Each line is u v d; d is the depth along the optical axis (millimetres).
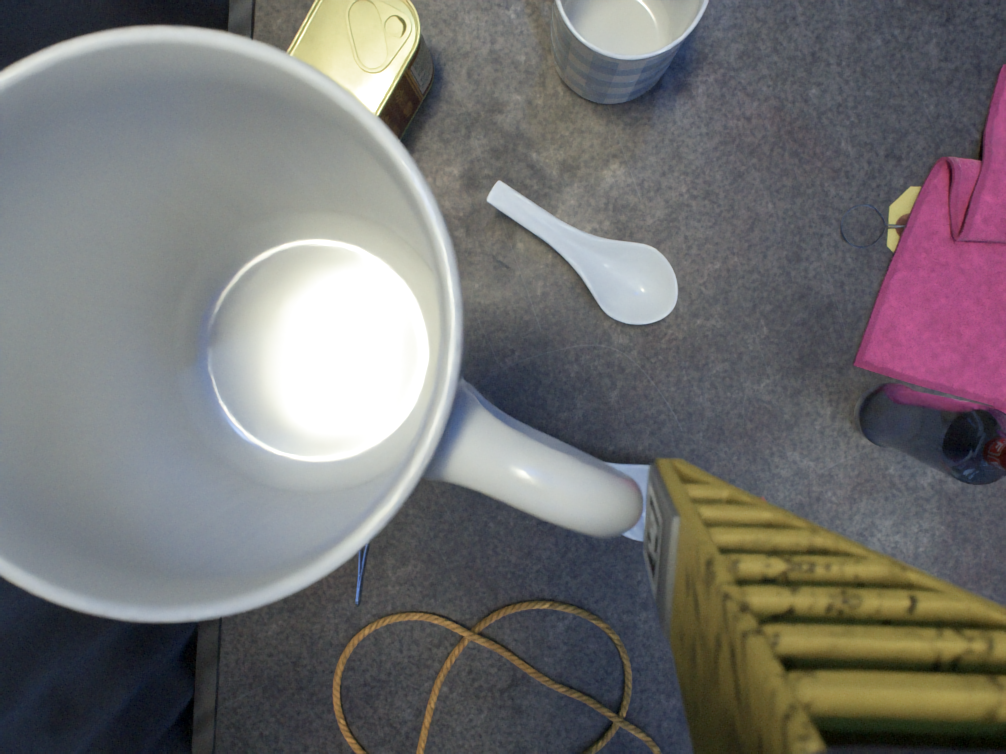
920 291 504
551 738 548
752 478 523
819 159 500
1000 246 498
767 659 70
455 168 509
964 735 68
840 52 492
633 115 502
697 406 520
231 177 164
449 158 509
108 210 146
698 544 95
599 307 515
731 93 498
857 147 498
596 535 122
